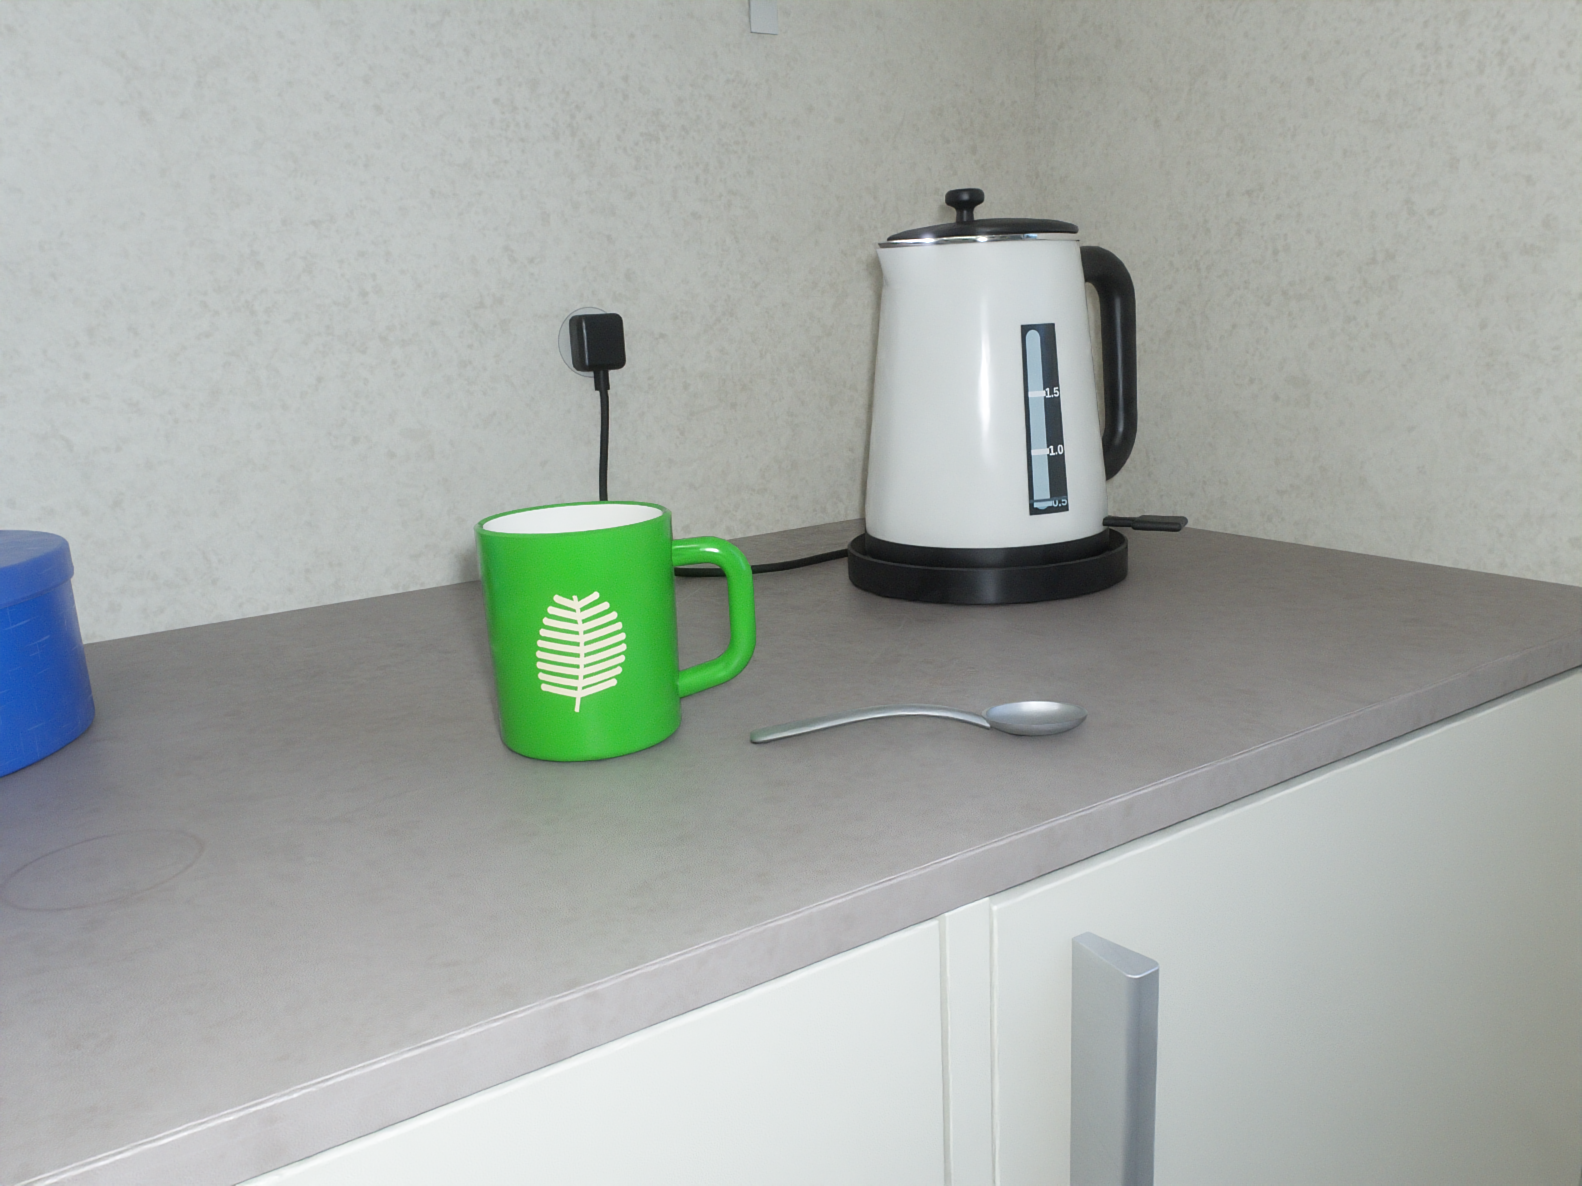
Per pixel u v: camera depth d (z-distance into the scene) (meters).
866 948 0.379
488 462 0.851
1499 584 0.701
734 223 0.924
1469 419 0.787
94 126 0.692
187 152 0.720
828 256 0.974
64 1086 0.293
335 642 0.703
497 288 0.834
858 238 0.986
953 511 0.715
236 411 0.758
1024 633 0.649
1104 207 1.016
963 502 0.712
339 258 0.776
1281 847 0.491
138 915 0.379
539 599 0.472
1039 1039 0.430
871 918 0.377
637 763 0.489
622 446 0.904
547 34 0.823
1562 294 0.727
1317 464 0.886
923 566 0.720
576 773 0.481
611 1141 0.338
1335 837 0.512
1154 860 0.448
